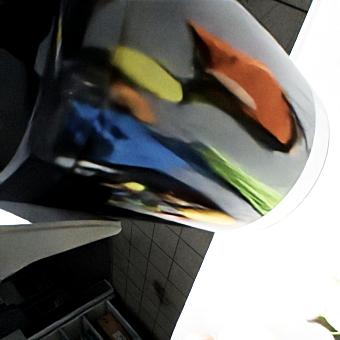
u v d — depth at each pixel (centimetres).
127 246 229.2
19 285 485.2
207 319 47.1
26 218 5.1
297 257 29.3
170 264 195.8
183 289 199.0
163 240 188.0
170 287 210.8
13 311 297.4
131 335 290.6
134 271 241.8
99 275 308.9
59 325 279.1
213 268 39.8
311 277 29.2
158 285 222.6
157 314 249.4
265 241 31.2
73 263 356.5
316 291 29.6
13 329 286.0
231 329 36.1
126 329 292.9
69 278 404.4
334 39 19.2
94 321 314.1
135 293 262.2
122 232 224.0
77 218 6.1
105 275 295.8
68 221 5.7
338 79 20.1
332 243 25.9
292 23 84.6
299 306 32.1
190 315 50.5
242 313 39.9
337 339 30.5
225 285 39.7
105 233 6.8
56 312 274.4
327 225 25.5
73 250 332.3
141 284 244.0
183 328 54.8
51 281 450.7
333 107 21.1
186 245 172.7
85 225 6.1
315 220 26.1
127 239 223.6
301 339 34.2
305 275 29.6
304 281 30.0
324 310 28.1
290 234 28.6
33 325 265.1
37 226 5.0
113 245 247.3
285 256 30.3
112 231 7.0
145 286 240.2
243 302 38.6
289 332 35.1
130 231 214.1
